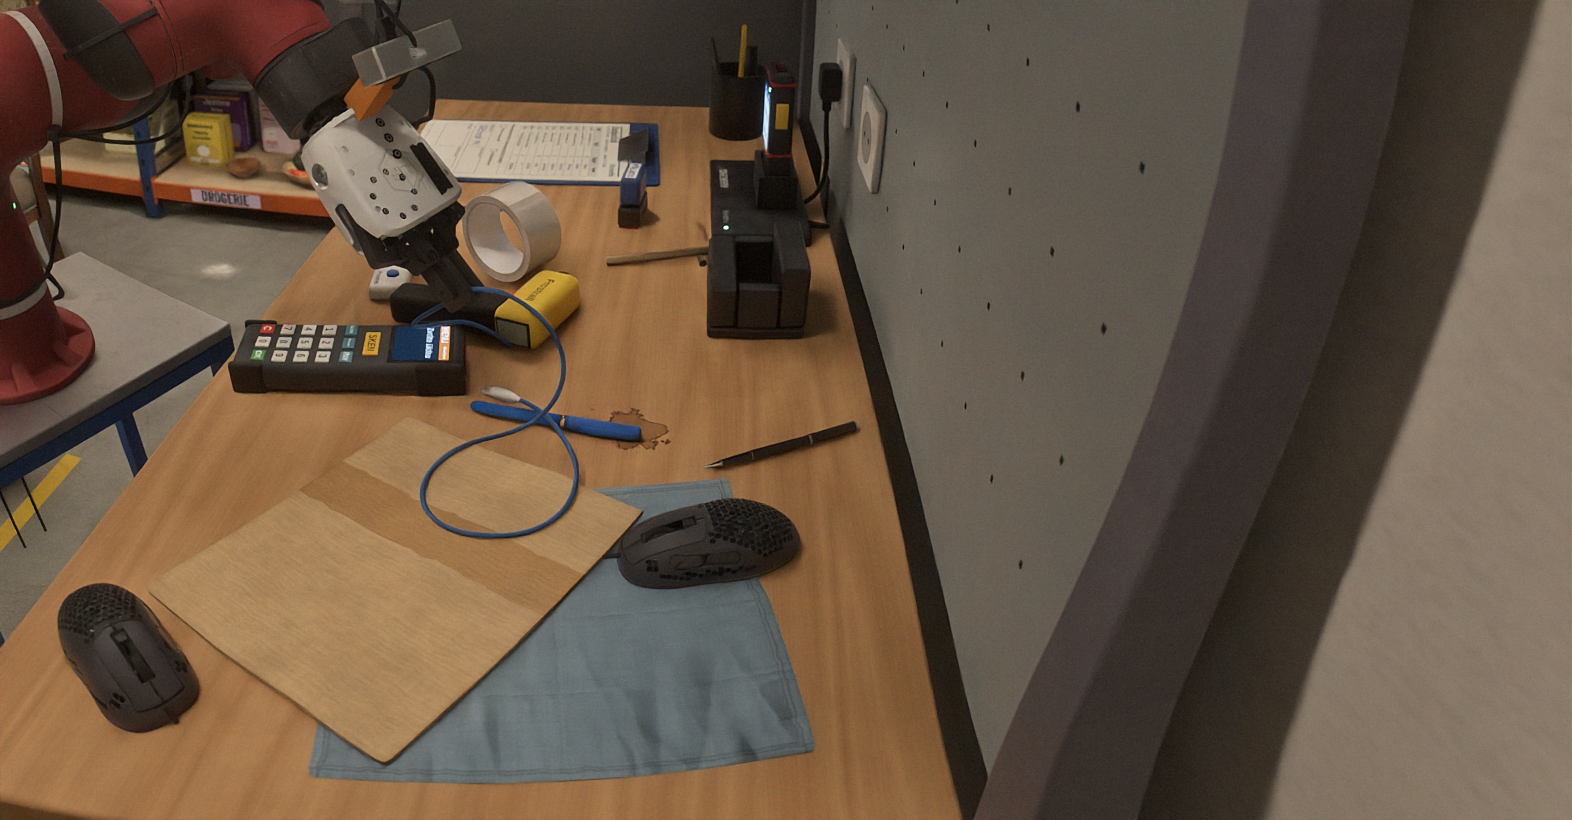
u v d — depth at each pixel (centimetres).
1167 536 23.1
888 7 85.4
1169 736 30.2
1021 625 35.2
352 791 35.2
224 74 76.4
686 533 53.6
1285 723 24.7
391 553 54.5
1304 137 19.8
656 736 39.7
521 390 75.6
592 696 42.9
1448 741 20.1
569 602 51.1
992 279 50.6
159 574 49.8
